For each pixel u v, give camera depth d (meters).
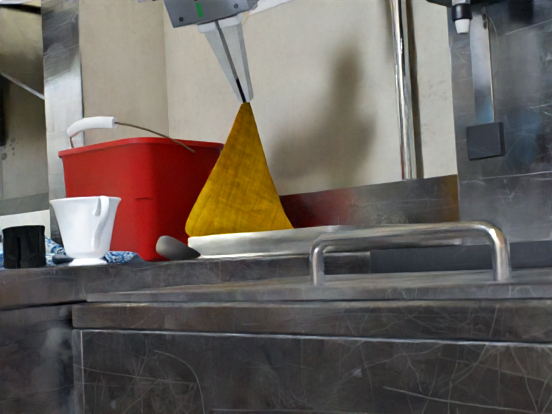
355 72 1.428
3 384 0.701
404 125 1.311
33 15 1.856
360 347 0.519
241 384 0.590
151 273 0.798
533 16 0.958
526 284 0.460
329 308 0.536
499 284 0.472
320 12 1.481
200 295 0.638
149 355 0.659
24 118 2.143
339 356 0.531
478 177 1.003
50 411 0.727
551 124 0.942
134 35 1.719
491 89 0.915
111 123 1.406
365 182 1.412
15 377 0.709
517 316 0.449
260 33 1.580
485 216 0.997
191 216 1.191
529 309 0.444
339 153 1.450
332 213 1.433
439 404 0.481
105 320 0.698
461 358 0.472
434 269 0.841
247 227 1.191
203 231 1.186
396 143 1.370
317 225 1.456
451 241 1.169
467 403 0.469
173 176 1.427
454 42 1.027
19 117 2.159
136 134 1.703
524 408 0.446
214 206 1.195
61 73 1.671
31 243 1.054
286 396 0.561
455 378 0.474
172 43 1.752
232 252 1.130
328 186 1.466
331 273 0.962
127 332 0.679
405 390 0.497
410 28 1.353
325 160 1.471
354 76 1.429
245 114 1.207
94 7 1.661
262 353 0.576
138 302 0.691
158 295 0.671
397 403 0.501
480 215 1.001
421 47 1.339
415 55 1.346
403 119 1.312
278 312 0.566
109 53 1.676
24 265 1.057
